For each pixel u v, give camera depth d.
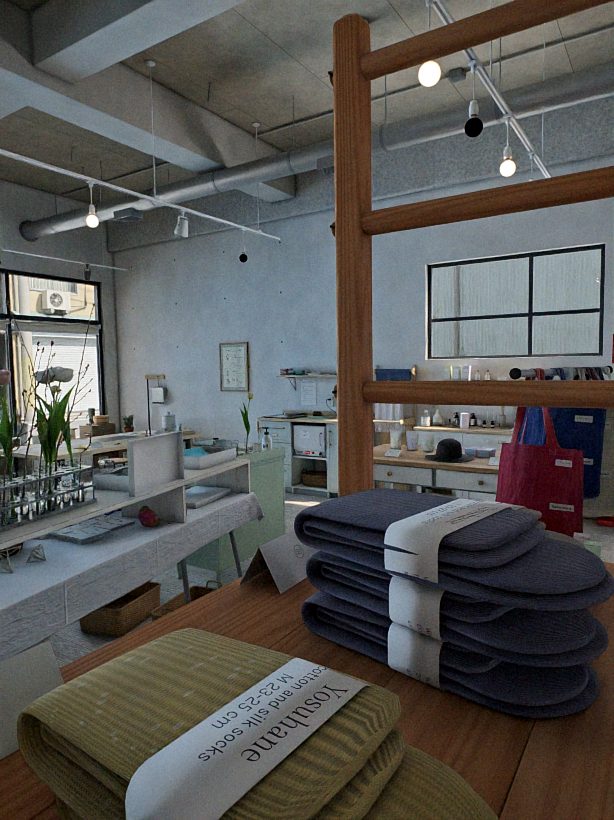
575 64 4.517
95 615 2.999
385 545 0.315
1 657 1.666
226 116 5.343
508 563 0.296
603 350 4.940
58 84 3.940
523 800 0.231
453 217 0.537
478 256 5.472
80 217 6.567
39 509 1.929
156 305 7.987
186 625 0.394
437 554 0.293
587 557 0.305
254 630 0.385
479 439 5.157
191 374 7.710
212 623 0.396
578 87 3.665
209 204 7.176
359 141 0.579
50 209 7.548
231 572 3.905
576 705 0.285
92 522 2.555
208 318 7.462
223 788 0.160
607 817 0.222
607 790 0.236
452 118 4.121
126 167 6.640
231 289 7.209
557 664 0.271
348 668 0.334
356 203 0.583
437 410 5.627
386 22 3.925
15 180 7.026
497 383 0.526
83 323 8.092
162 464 2.477
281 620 0.399
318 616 0.377
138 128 4.543
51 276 7.653
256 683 0.215
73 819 0.210
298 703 0.200
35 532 1.789
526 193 0.496
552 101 3.778
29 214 7.304
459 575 0.290
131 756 0.177
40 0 3.632
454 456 3.706
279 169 5.012
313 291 6.534
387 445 4.486
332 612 0.366
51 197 7.556
